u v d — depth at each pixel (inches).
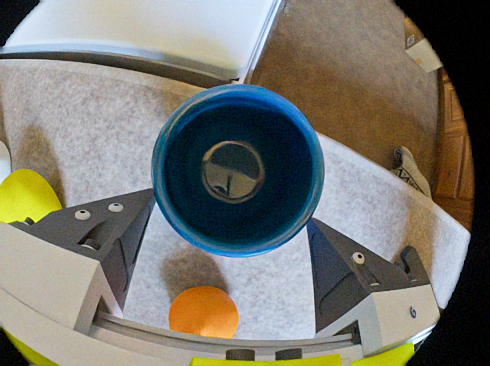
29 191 5.46
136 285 7.65
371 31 39.20
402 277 2.60
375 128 41.30
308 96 41.57
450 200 31.03
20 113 7.41
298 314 7.51
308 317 7.51
